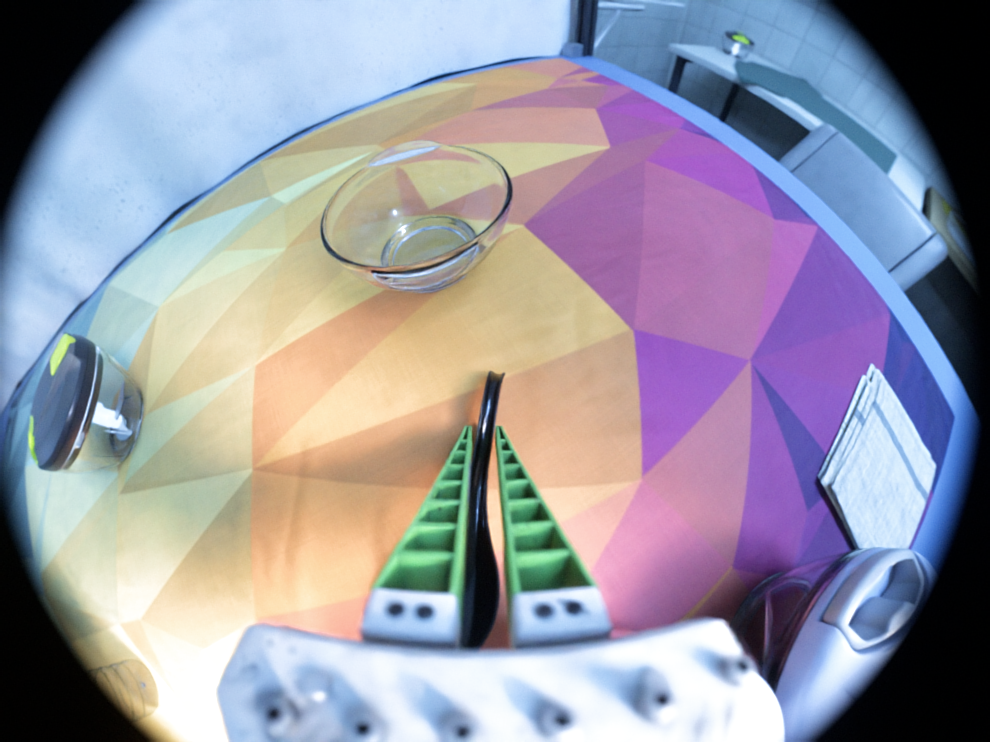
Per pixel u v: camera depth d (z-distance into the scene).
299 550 0.171
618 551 0.159
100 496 0.186
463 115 0.354
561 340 0.214
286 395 0.215
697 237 0.245
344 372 0.218
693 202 0.264
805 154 0.358
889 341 0.185
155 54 0.175
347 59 0.334
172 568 0.162
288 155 0.367
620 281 0.230
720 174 0.284
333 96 0.379
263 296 0.256
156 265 0.313
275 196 0.323
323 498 0.184
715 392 0.190
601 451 0.184
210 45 0.216
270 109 0.346
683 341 0.207
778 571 0.136
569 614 0.058
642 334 0.212
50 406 0.124
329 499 0.184
